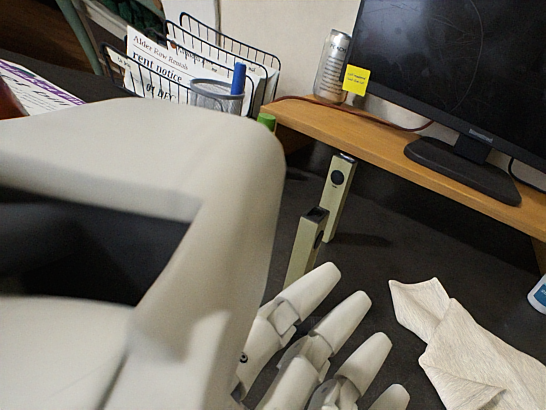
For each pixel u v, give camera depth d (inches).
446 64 18.84
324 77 23.10
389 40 19.12
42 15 111.81
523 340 16.29
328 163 25.32
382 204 22.88
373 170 27.17
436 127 26.96
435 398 12.03
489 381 12.96
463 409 11.21
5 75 18.76
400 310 14.46
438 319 14.96
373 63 20.11
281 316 4.76
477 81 18.78
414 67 19.49
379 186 25.07
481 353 13.62
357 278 15.85
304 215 10.11
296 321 5.10
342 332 5.40
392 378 12.11
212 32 27.44
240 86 19.29
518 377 13.02
